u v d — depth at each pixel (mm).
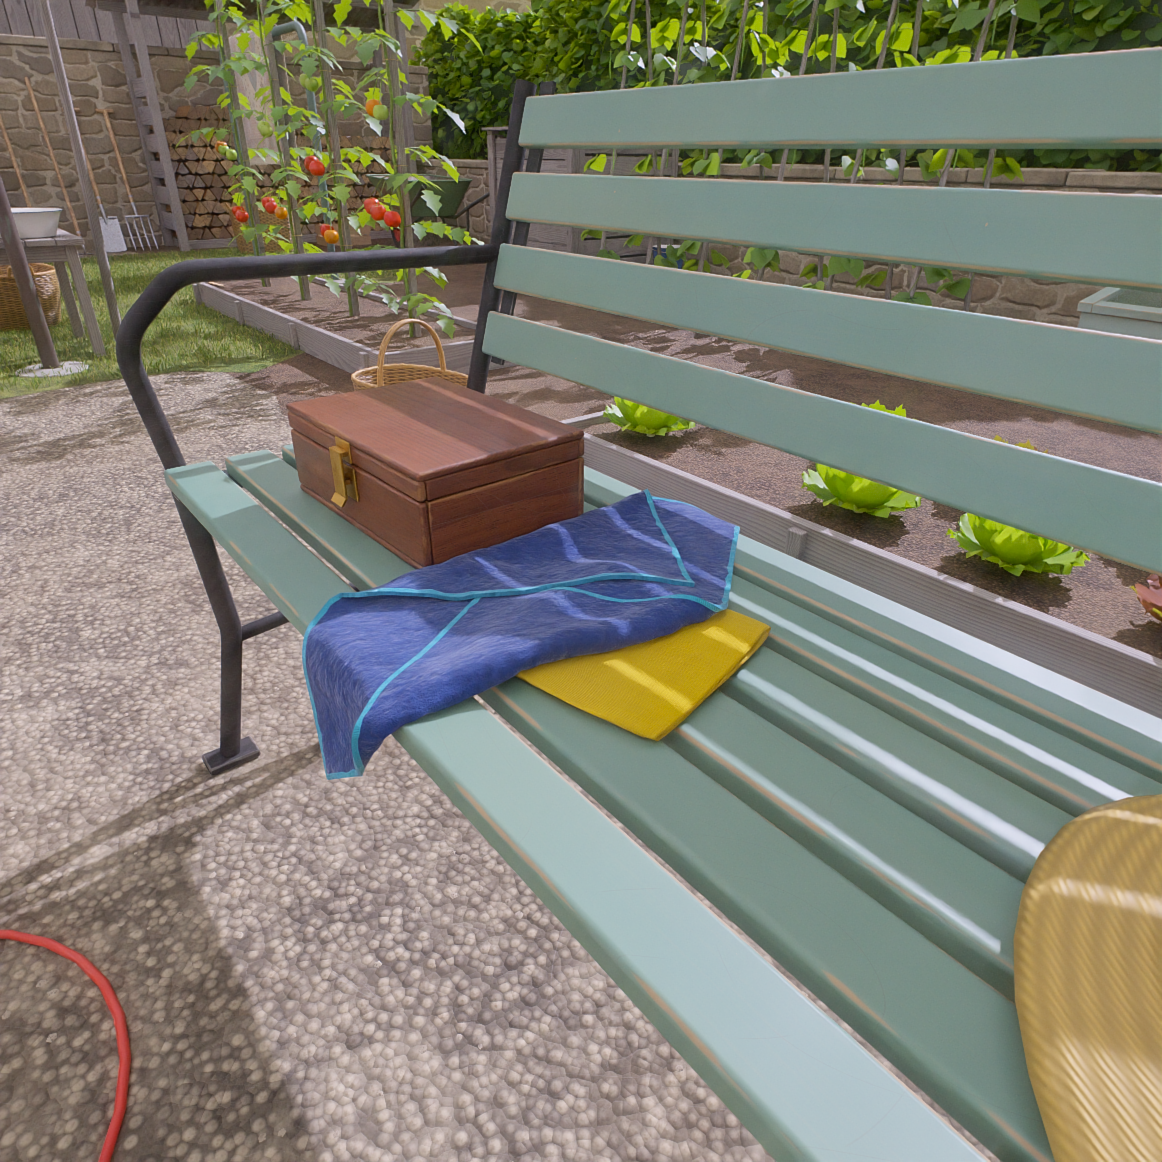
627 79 6281
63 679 1273
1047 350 563
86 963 819
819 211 693
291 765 1099
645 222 849
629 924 368
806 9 5014
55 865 942
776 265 4265
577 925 374
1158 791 448
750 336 754
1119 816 397
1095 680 1192
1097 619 1278
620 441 2054
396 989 806
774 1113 296
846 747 480
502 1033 766
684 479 1765
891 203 644
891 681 540
